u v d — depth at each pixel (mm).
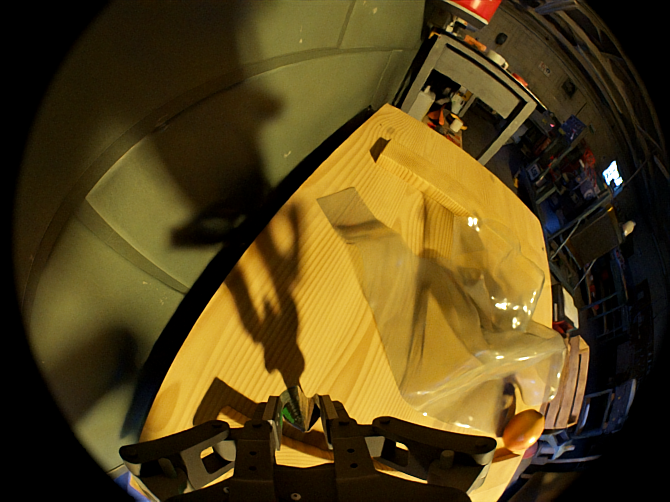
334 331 174
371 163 294
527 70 2252
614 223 613
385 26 233
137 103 51
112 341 77
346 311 185
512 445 102
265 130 186
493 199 369
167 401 93
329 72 216
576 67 1204
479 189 365
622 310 971
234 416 102
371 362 168
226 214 205
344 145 298
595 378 997
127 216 80
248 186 219
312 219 222
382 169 295
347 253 214
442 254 251
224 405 113
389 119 388
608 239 725
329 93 258
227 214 207
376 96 510
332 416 78
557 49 1271
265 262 186
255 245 190
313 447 111
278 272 185
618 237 618
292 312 172
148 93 54
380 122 369
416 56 642
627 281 1707
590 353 1183
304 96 208
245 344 146
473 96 1329
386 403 150
